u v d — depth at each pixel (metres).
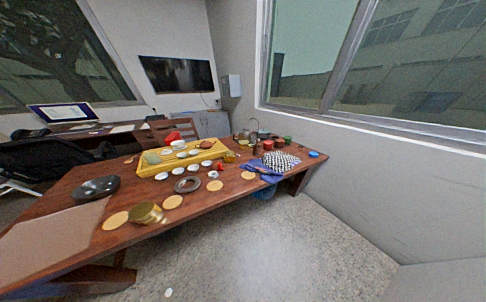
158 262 0.819
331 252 0.852
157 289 0.709
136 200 0.567
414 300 0.534
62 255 0.383
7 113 1.381
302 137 1.056
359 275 0.747
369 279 0.731
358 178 0.800
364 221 0.876
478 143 0.451
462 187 0.486
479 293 0.412
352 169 0.810
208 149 0.919
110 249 0.403
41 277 0.341
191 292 0.697
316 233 0.963
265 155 0.817
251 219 1.073
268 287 0.709
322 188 1.084
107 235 0.434
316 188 1.144
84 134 1.336
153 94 1.839
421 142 0.550
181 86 1.885
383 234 0.802
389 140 0.610
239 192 0.600
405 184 0.622
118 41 1.409
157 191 0.614
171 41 1.601
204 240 0.932
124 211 0.518
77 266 0.379
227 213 1.127
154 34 1.501
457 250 0.560
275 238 0.936
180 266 0.799
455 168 0.483
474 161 0.445
